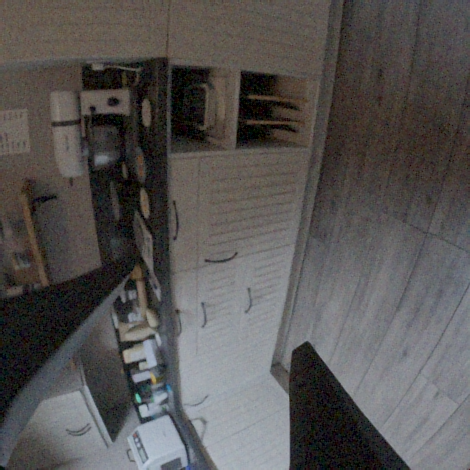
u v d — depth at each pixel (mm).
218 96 1203
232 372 1882
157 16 832
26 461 1595
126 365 2171
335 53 1318
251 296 1639
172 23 866
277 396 1945
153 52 881
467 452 987
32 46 692
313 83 1287
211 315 1542
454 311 1055
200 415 1778
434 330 1143
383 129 1214
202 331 1560
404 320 1276
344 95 1351
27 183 1266
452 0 794
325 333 1771
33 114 1226
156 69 902
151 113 999
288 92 1441
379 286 1380
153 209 1187
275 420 1777
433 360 1155
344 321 1618
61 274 1634
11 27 634
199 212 1240
